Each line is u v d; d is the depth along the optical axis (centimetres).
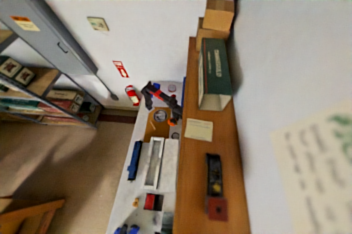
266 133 40.9
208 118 64.6
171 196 95.9
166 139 109.1
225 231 44.3
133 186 97.9
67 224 153.4
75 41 108.2
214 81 56.4
